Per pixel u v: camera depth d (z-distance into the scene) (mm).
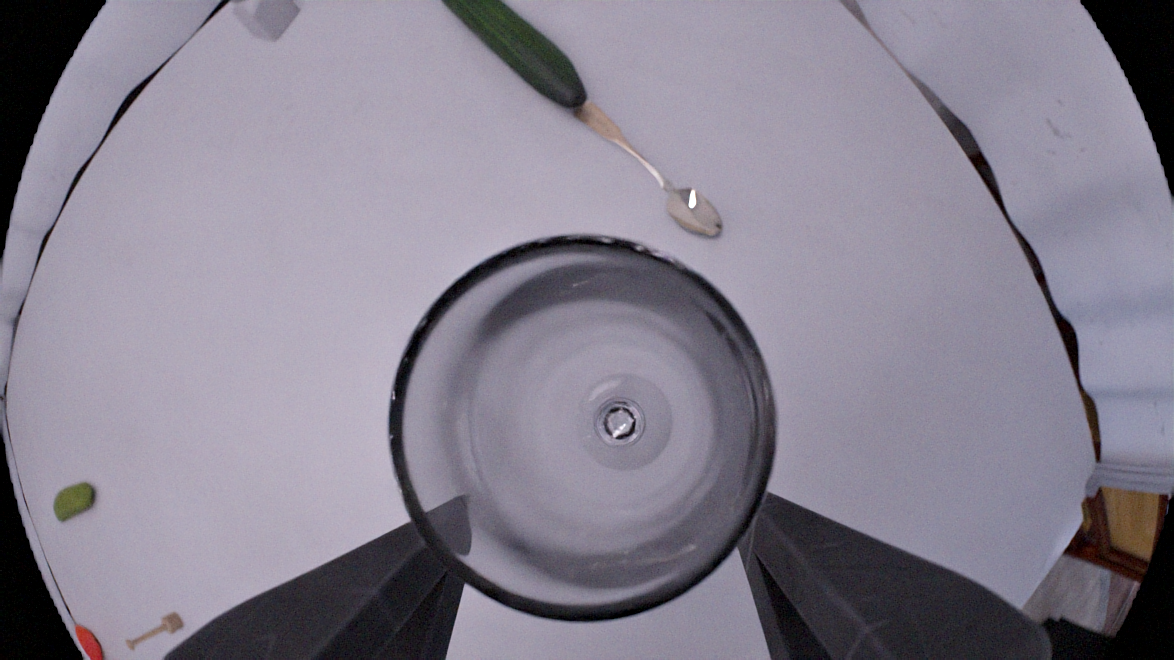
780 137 404
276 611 58
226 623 52
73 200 397
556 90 368
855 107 407
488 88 404
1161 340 236
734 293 396
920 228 402
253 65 406
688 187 401
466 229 397
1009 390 395
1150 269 223
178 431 385
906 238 401
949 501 389
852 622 53
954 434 392
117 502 378
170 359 388
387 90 404
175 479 382
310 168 399
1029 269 402
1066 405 395
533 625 380
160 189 398
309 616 59
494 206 398
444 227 397
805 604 68
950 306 398
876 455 390
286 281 393
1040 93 283
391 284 394
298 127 401
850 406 392
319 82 404
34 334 386
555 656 379
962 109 395
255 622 54
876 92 409
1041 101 288
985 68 325
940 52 357
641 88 405
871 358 395
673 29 409
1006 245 403
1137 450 310
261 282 393
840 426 392
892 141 406
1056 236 358
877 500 388
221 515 381
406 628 84
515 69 381
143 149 400
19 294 362
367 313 393
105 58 300
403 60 405
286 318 392
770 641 83
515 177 400
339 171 399
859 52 411
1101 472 370
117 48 305
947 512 388
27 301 388
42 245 512
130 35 308
